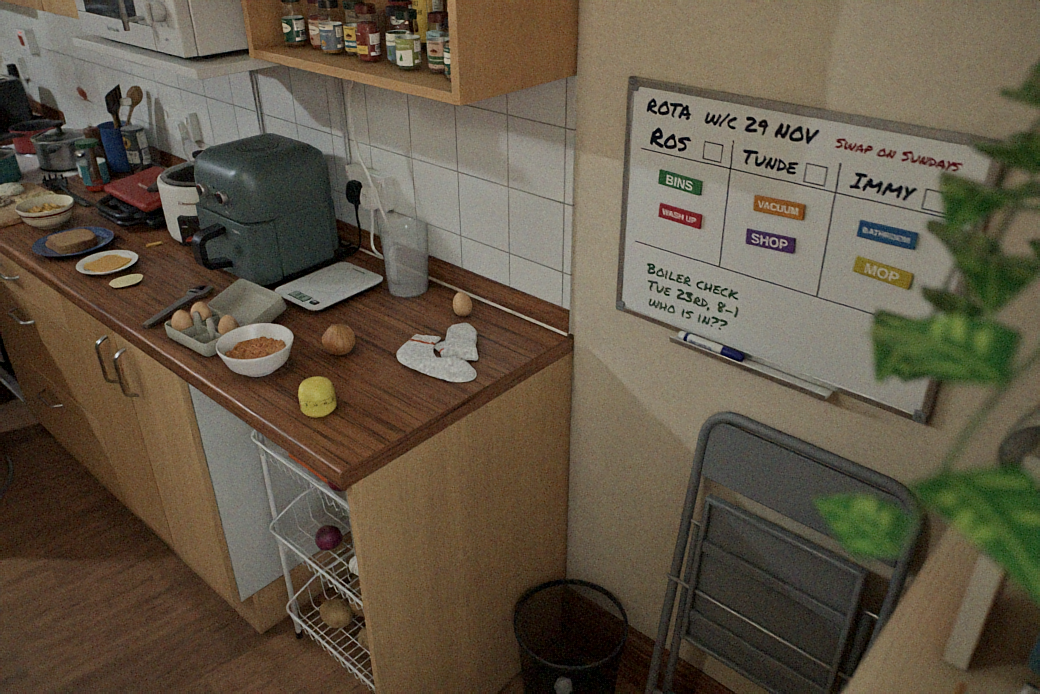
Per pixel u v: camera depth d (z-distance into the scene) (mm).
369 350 1724
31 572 2424
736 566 1603
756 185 1346
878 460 1398
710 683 1894
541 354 1710
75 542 2531
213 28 1665
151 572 2421
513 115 1648
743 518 1554
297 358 1698
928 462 1338
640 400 1718
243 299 1879
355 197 2024
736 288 1446
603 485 1899
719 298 1478
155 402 1932
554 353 1745
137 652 2175
